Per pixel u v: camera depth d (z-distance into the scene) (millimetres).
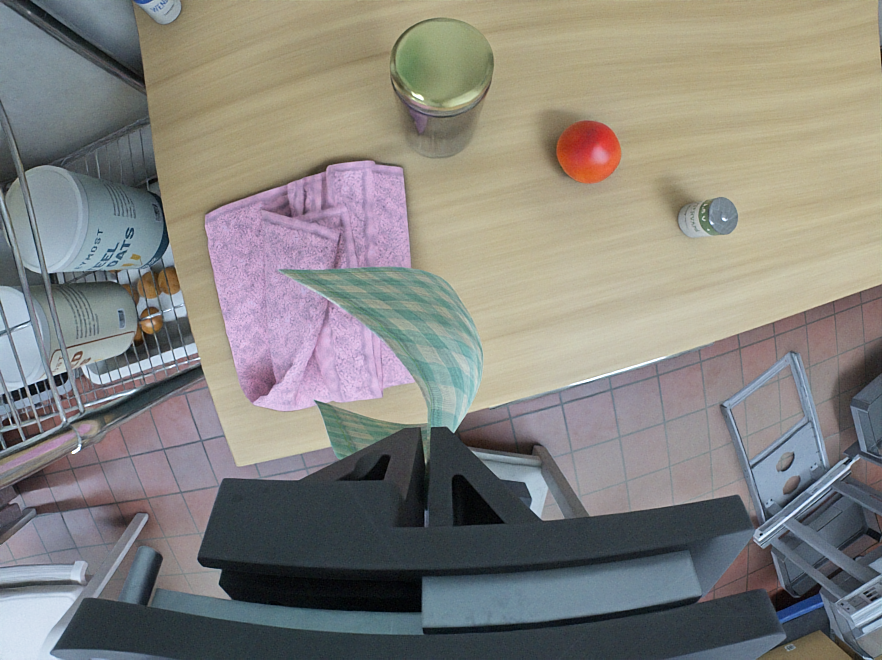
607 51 412
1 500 1160
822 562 1361
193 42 392
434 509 100
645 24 409
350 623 63
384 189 407
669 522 66
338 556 65
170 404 1343
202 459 1371
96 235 486
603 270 441
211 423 1357
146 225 601
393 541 67
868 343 1424
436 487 105
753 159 432
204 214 418
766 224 442
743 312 453
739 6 408
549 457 1298
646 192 433
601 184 430
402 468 96
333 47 402
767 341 1399
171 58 393
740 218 440
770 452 1451
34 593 1007
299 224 382
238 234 412
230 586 69
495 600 61
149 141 777
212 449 1368
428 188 425
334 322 402
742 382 1413
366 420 250
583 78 416
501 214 431
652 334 452
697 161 431
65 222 448
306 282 208
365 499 73
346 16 398
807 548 1366
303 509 71
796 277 451
